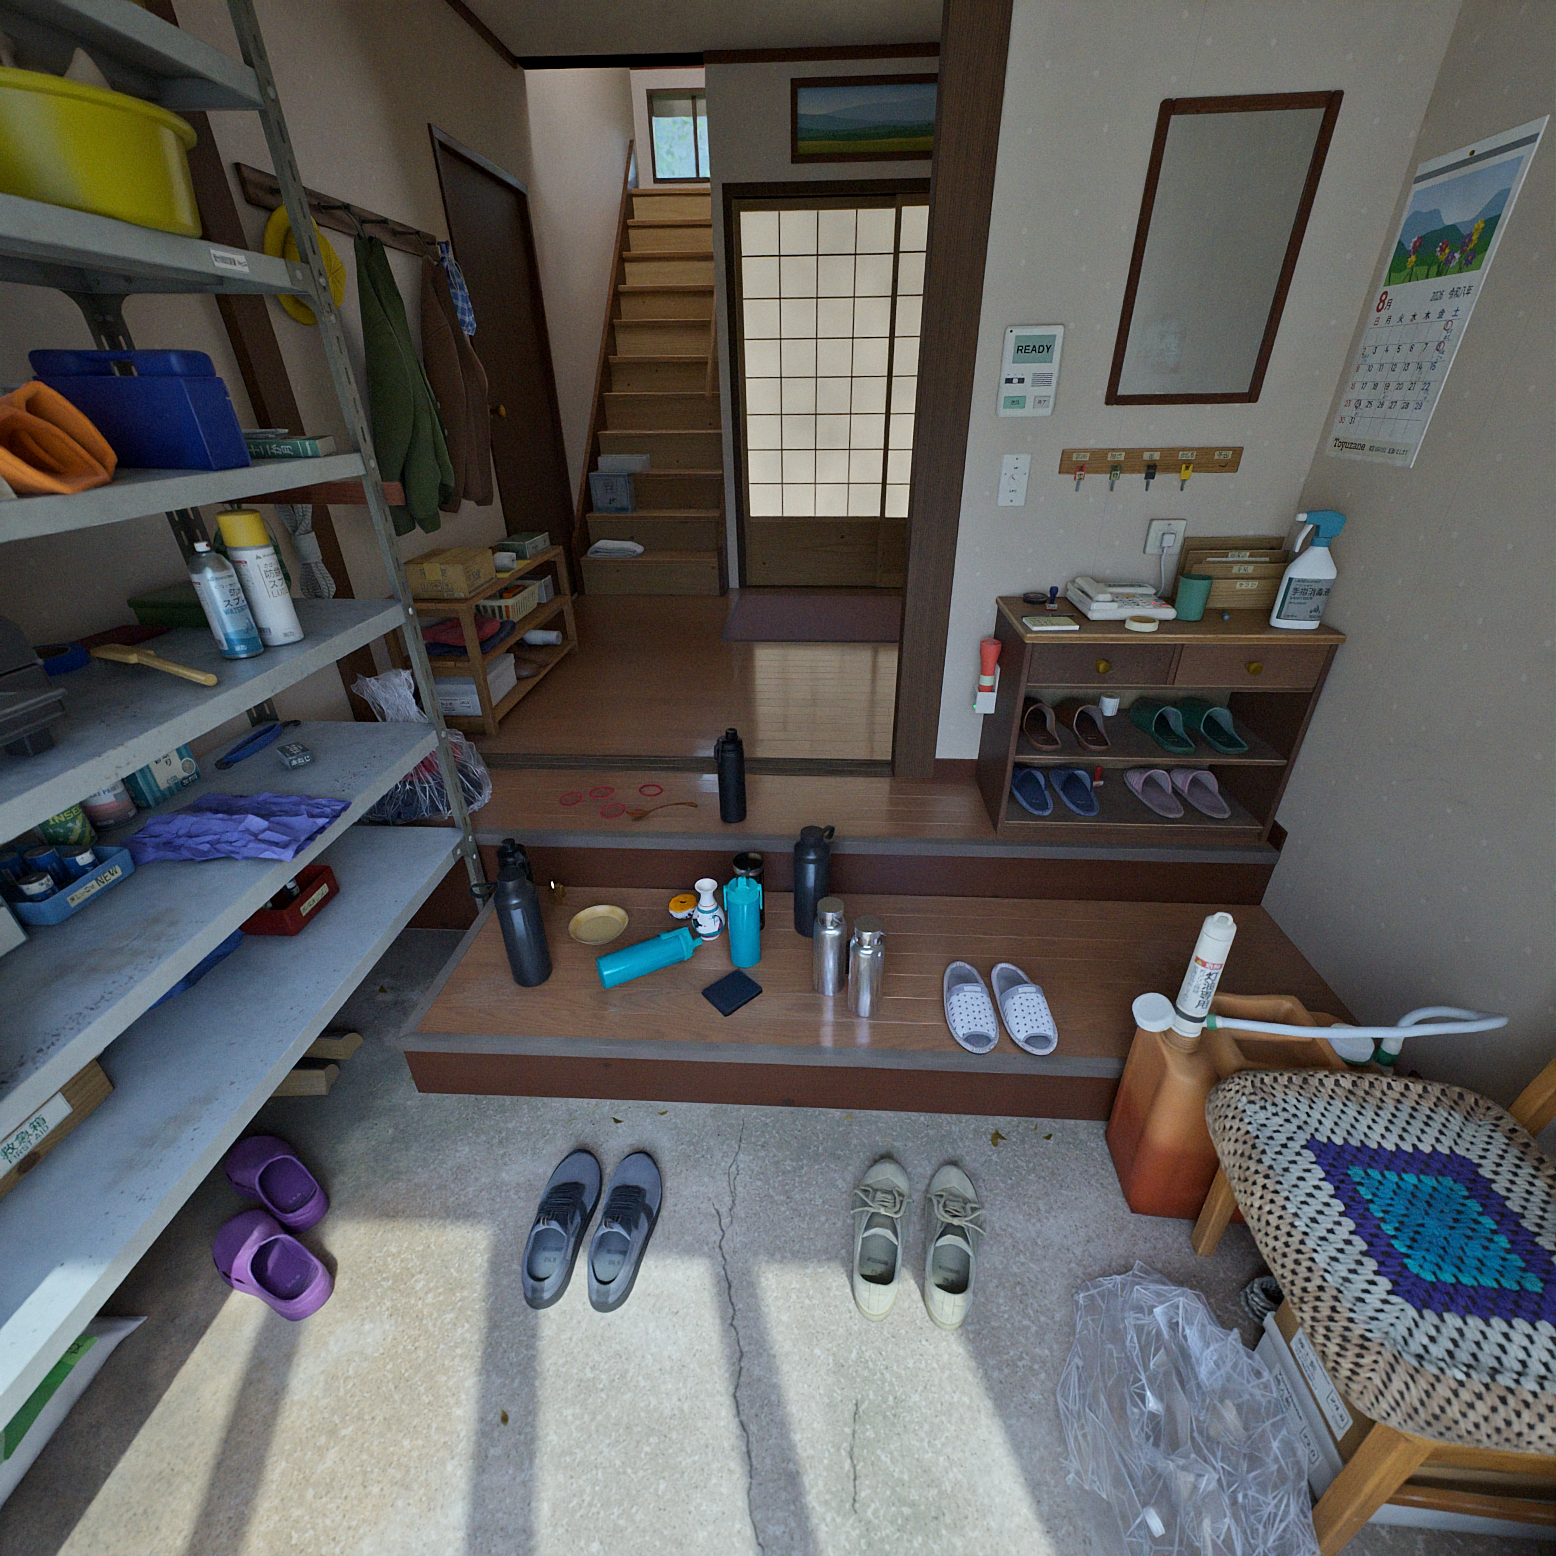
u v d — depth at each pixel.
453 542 2.762
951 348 1.664
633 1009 1.611
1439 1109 1.064
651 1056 1.524
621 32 3.000
